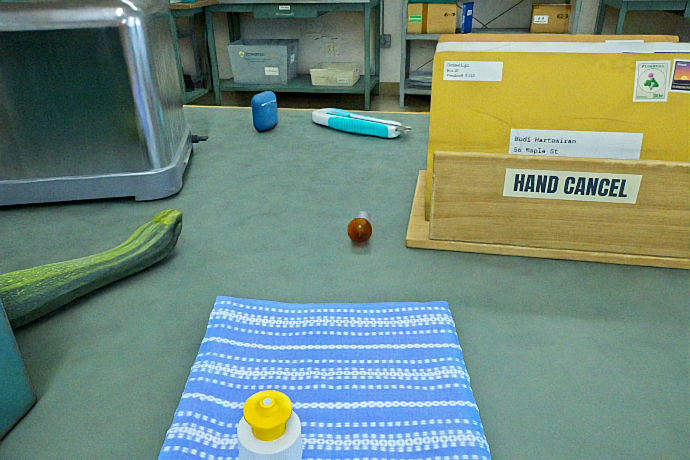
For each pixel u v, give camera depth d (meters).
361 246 0.485
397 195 0.586
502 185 0.437
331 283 0.432
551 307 0.396
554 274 0.436
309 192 0.598
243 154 0.718
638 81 0.437
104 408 0.317
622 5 3.322
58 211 0.567
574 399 0.315
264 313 0.376
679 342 0.358
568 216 0.438
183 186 0.622
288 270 0.451
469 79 0.463
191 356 0.356
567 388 0.323
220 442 0.279
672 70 0.431
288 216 0.544
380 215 0.542
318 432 0.284
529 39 0.544
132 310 0.404
